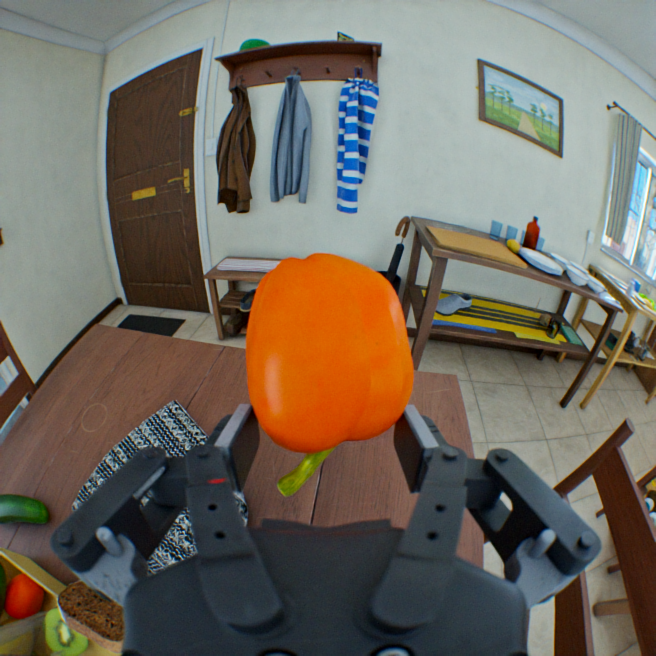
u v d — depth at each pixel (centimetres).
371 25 67.8
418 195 131.7
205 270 176.3
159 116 110.1
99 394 36.7
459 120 99.6
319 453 11.8
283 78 96.9
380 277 10.9
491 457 7.2
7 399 29.1
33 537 11.0
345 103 101.3
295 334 9.1
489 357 170.0
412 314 175.3
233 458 8.6
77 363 41.9
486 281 152.5
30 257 91.7
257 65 90.6
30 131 46.8
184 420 34.6
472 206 128.3
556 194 106.0
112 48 57.9
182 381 42.0
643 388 128.7
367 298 10.1
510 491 5.7
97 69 64.5
